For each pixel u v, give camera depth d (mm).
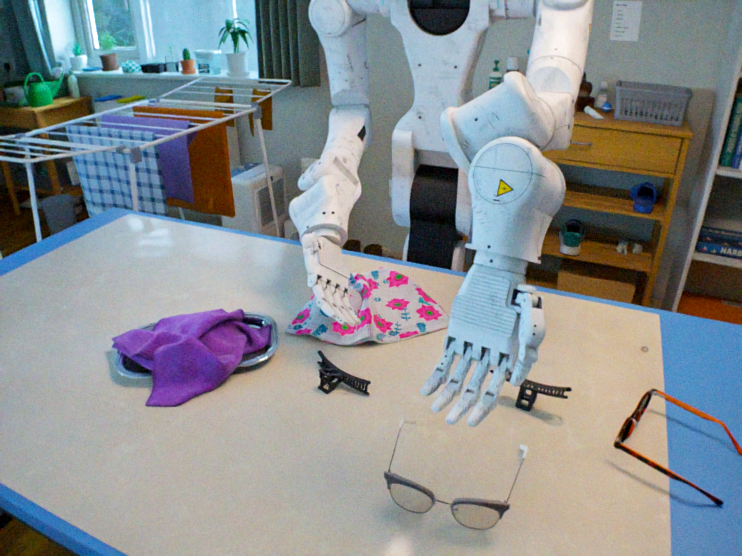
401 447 678
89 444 675
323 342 881
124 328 915
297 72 2502
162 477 631
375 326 896
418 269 1106
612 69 2097
